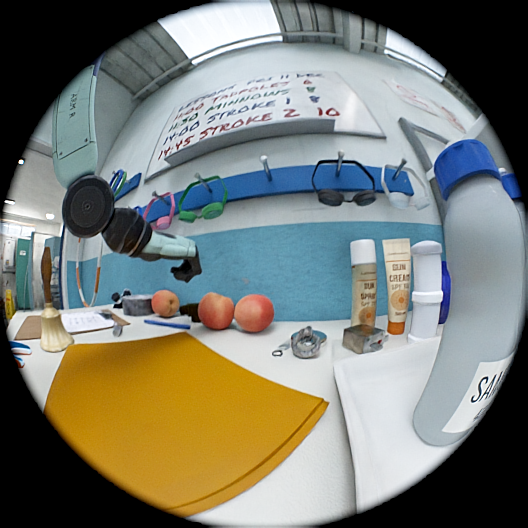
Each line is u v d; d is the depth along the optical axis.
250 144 0.427
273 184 0.377
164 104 0.646
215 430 0.064
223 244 0.426
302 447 0.054
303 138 0.388
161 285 0.476
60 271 0.608
